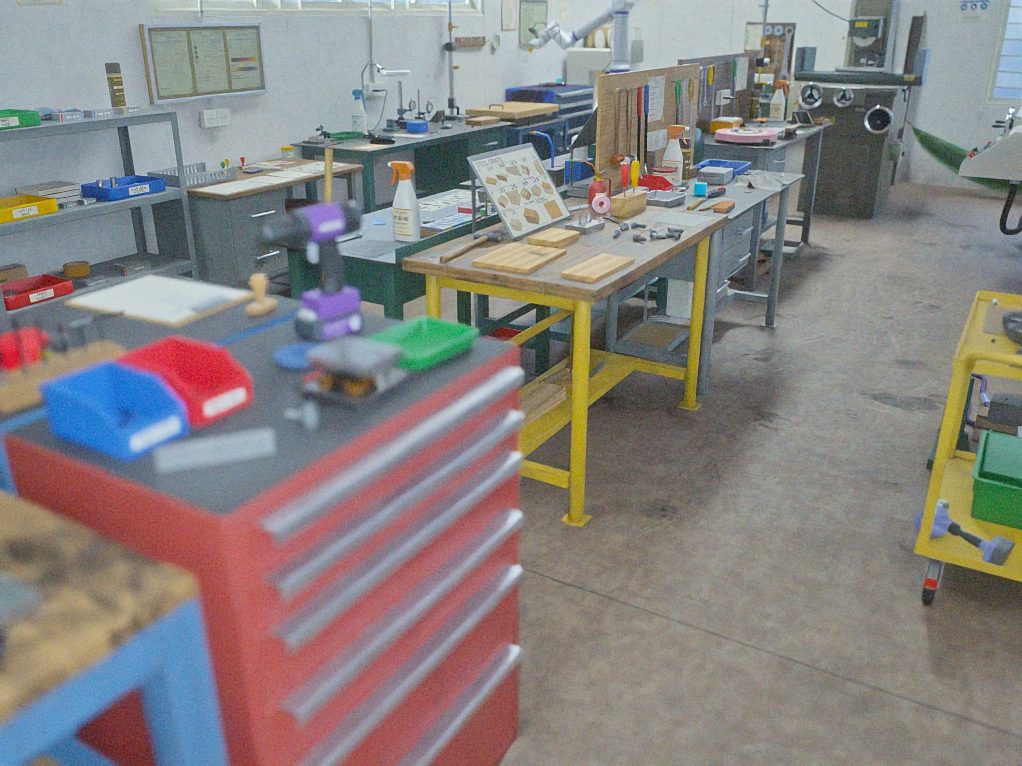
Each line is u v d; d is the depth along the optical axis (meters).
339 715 1.339
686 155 4.190
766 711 2.125
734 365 4.219
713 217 3.429
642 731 2.068
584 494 3.091
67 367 1.398
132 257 4.341
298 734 1.259
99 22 4.014
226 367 1.369
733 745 2.026
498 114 6.322
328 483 1.187
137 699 1.322
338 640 1.299
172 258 4.320
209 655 1.170
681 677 2.237
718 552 2.756
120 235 4.331
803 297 5.227
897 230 6.846
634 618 2.456
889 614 2.468
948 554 2.419
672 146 4.120
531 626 2.425
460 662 1.649
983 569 2.383
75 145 4.035
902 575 2.639
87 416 1.199
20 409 1.340
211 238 4.273
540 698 2.169
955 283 5.501
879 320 4.835
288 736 1.240
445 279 2.859
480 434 1.514
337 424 1.290
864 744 2.026
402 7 5.880
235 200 4.186
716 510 2.989
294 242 1.544
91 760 1.314
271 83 4.968
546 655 2.315
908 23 8.322
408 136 5.447
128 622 0.956
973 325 2.554
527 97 6.981
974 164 5.347
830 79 7.188
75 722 0.925
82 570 1.037
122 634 0.952
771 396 3.877
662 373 3.777
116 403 1.335
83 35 3.961
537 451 3.394
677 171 4.144
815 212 7.417
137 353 1.361
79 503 1.214
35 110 3.689
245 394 1.353
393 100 5.909
